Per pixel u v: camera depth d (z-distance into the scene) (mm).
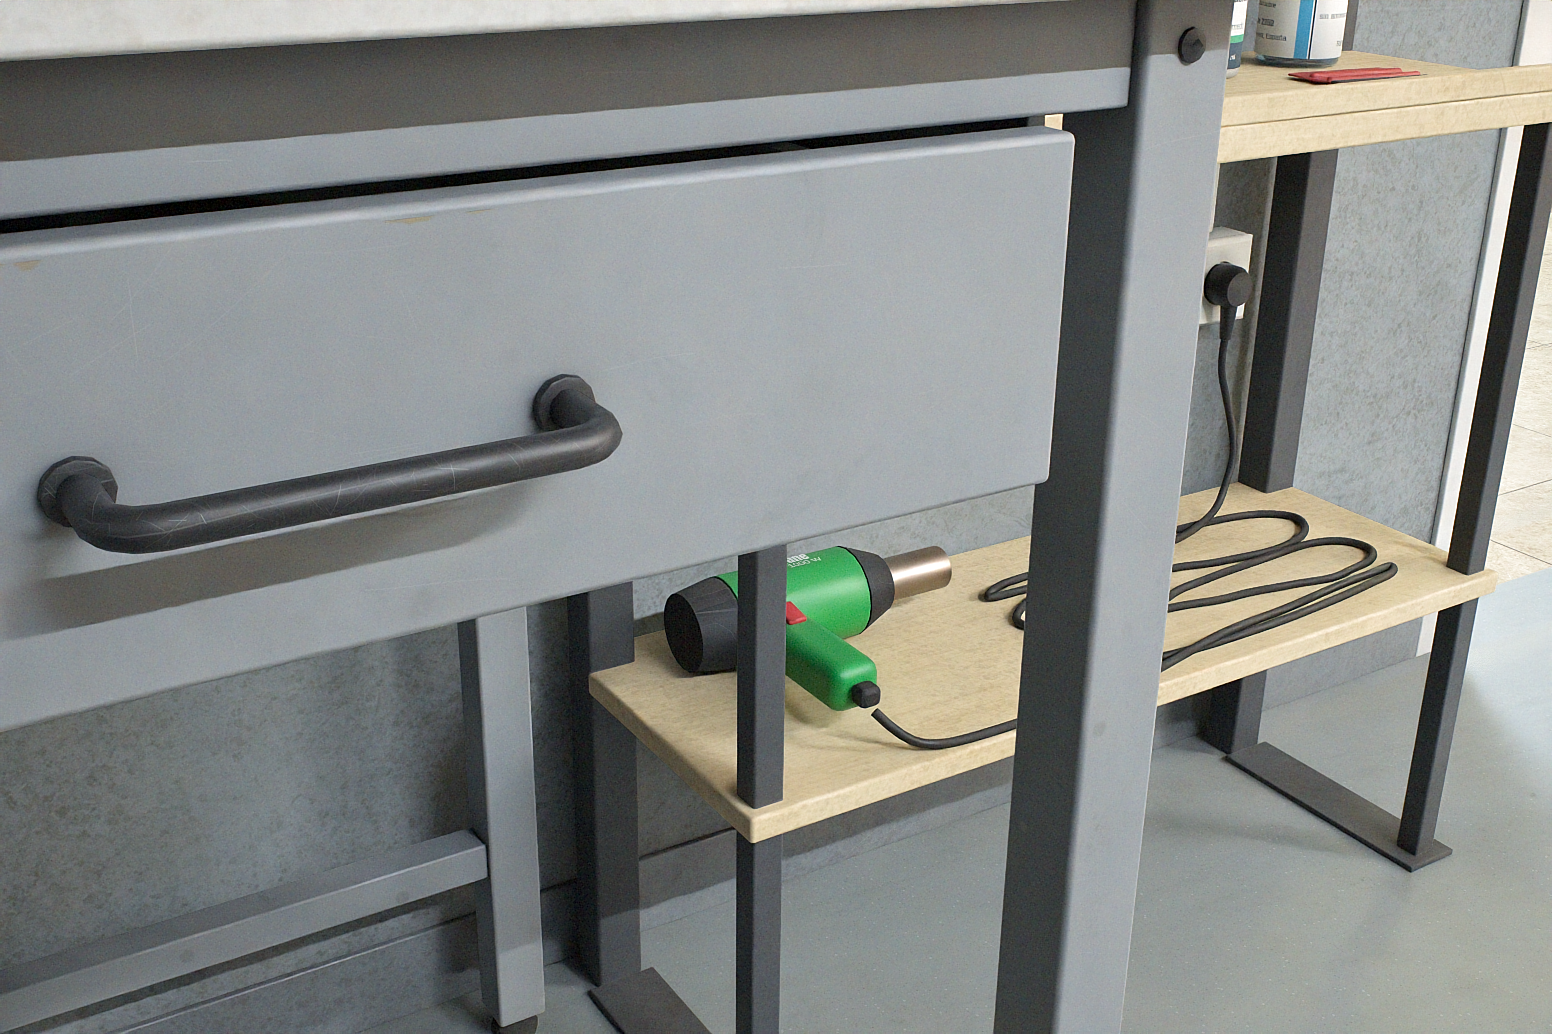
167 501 422
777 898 1181
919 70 516
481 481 424
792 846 1570
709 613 1280
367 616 463
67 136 394
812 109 501
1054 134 538
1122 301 589
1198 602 1439
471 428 461
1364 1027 1402
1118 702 658
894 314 526
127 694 433
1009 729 1239
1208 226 598
